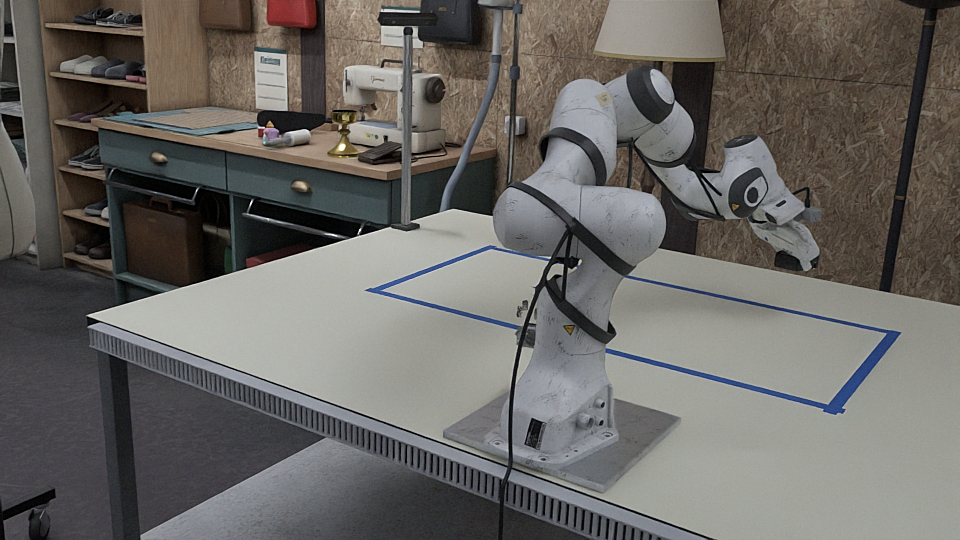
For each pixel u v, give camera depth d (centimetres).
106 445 202.9
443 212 293.2
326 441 263.2
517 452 139.2
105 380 197.5
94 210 465.4
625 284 228.2
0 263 487.8
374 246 252.8
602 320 142.2
